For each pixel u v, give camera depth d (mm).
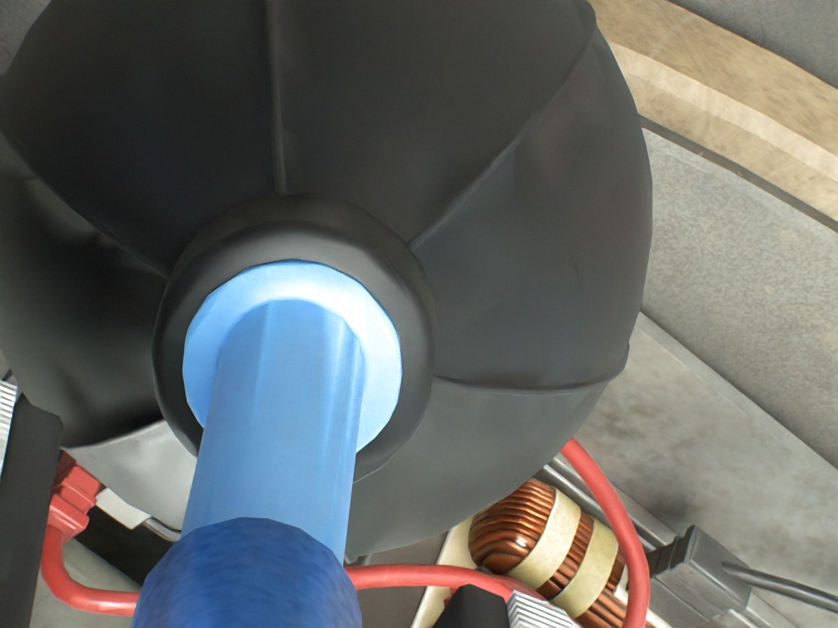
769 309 500
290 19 164
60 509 412
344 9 165
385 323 146
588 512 530
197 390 146
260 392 126
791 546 527
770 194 478
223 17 164
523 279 162
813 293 492
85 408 168
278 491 110
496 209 161
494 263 160
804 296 494
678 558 492
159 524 429
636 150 182
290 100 158
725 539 533
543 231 164
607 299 174
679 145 476
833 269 486
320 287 145
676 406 506
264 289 145
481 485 172
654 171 482
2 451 78
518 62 169
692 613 502
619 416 514
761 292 497
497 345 161
